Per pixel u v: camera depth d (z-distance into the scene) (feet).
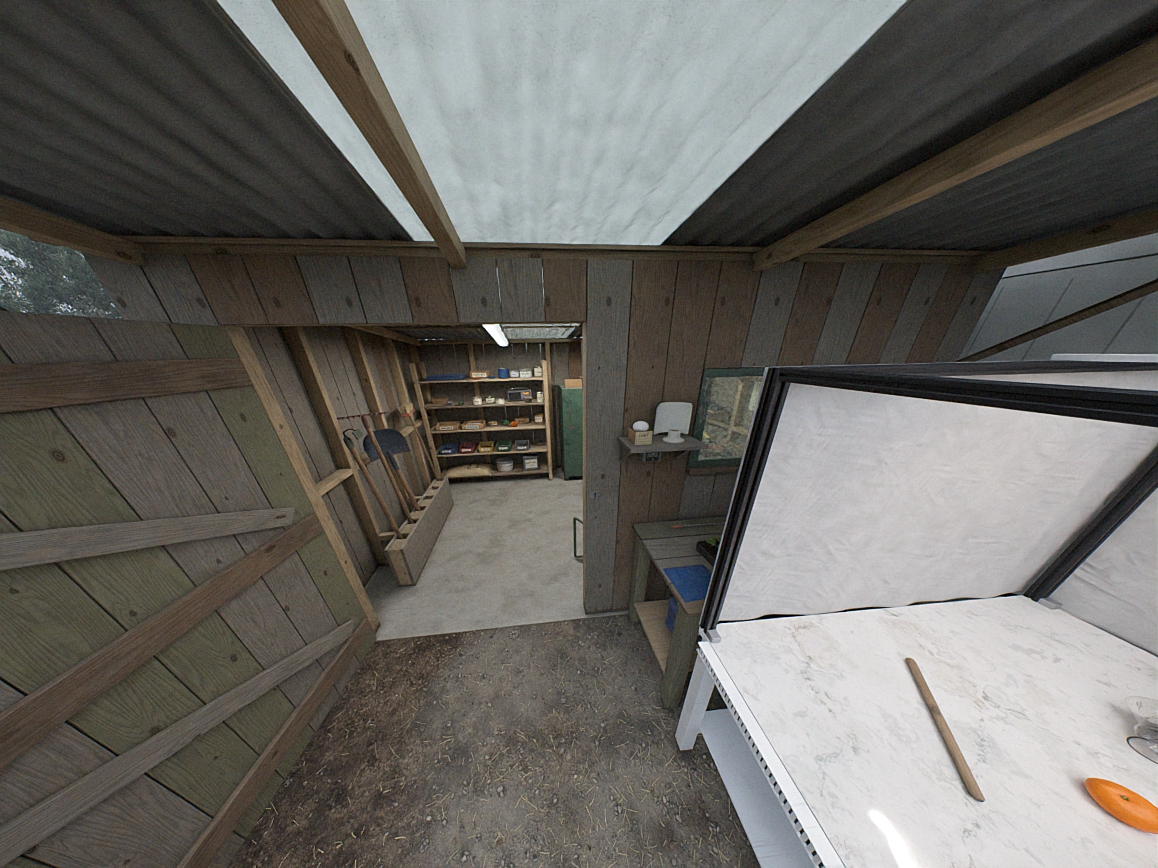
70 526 2.083
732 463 4.609
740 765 3.212
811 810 1.783
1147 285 2.726
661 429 4.149
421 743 3.934
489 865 2.988
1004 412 2.207
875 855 1.618
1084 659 2.594
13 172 1.961
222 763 2.941
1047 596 3.141
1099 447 2.442
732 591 2.840
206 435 2.884
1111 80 1.332
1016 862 1.588
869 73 1.428
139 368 2.395
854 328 3.896
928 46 1.344
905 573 2.936
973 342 4.789
